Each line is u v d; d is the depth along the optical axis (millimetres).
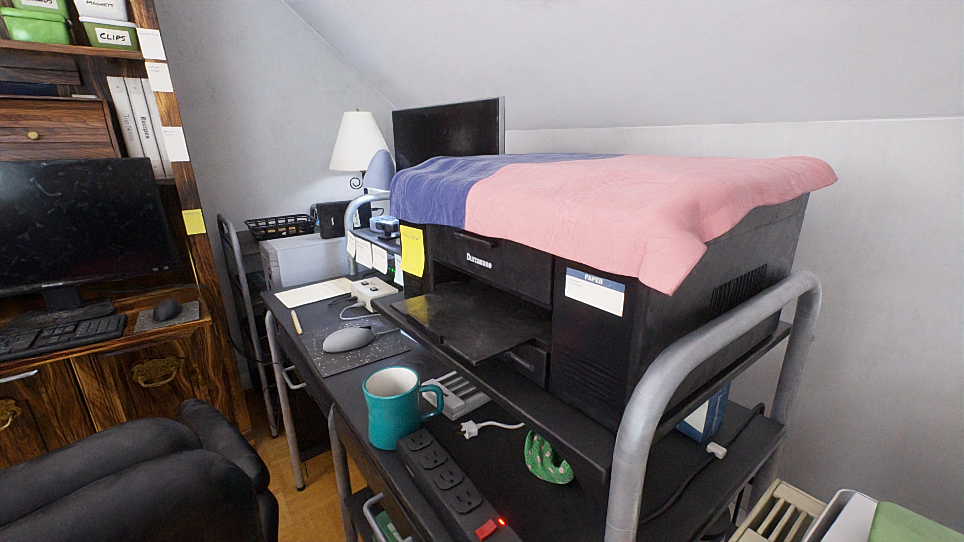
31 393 1177
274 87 1803
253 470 630
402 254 693
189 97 1636
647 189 357
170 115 1228
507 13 1130
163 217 1220
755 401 1159
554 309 431
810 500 467
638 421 334
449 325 503
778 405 652
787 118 965
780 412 652
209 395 1465
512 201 437
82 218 1118
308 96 1894
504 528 448
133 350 1295
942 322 841
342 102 1990
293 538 1273
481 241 485
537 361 468
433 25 1353
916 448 912
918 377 886
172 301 1148
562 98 1342
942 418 870
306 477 1499
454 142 957
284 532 1293
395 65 1741
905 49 718
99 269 1165
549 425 421
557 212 389
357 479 1487
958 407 848
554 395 469
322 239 1383
